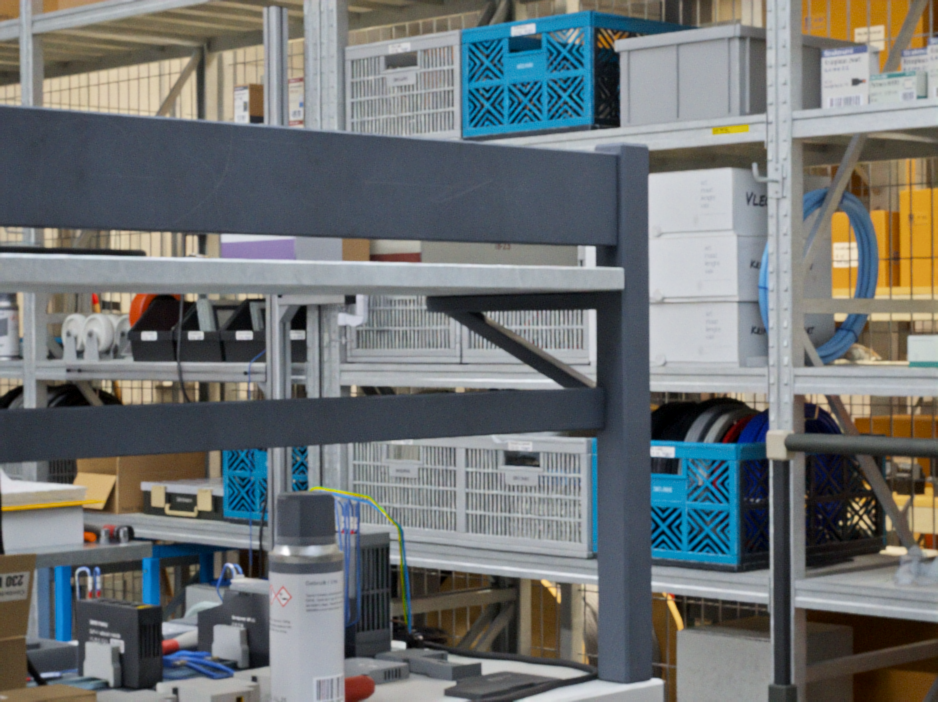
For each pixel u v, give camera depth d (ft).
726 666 13.671
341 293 6.803
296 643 6.006
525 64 13.870
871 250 13.171
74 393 18.628
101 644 6.729
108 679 6.665
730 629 13.939
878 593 11.891
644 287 6.743
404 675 6.840
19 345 18.579
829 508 13.380
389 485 14.849
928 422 22.493
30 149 5.167
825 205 12.654
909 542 13.246
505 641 16.558
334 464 15.137
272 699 6.069
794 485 12.315
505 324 14.033
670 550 13.051
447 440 14.419
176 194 5.477
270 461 15.283
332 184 5.851
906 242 21.538
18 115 5.143
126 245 23.850
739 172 12.659
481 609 17.109
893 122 11.777
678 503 13.002
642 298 6.736
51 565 11.553
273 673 6.058
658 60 13.081
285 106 15.257
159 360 16.845
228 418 5.673
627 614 6.694
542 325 14.847
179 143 5.483
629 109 13.246
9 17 18.505
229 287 5.749
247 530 15.855
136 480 17.297
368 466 15.009
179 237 20.195
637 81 13.203
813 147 14.289
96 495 17.244
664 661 18.091
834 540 14.039
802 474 12.369
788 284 12.293
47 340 17.990
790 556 11.272
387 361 14.834
